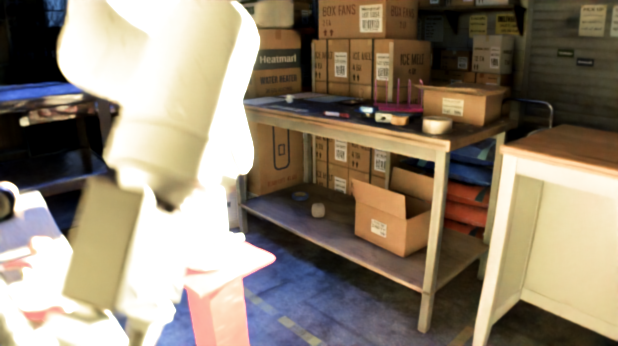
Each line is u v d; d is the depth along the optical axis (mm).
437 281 1708
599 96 3194
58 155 2086
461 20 4046
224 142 272
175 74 243
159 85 241
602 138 1358
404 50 2374
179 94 241
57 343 188
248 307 1901
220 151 267
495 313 1447
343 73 2621
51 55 6419
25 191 1529
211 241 890
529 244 1520
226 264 911
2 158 3009
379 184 2605
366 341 1661
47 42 6417
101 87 298
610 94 3121
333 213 2446
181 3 257
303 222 2326
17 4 5782
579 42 3218
